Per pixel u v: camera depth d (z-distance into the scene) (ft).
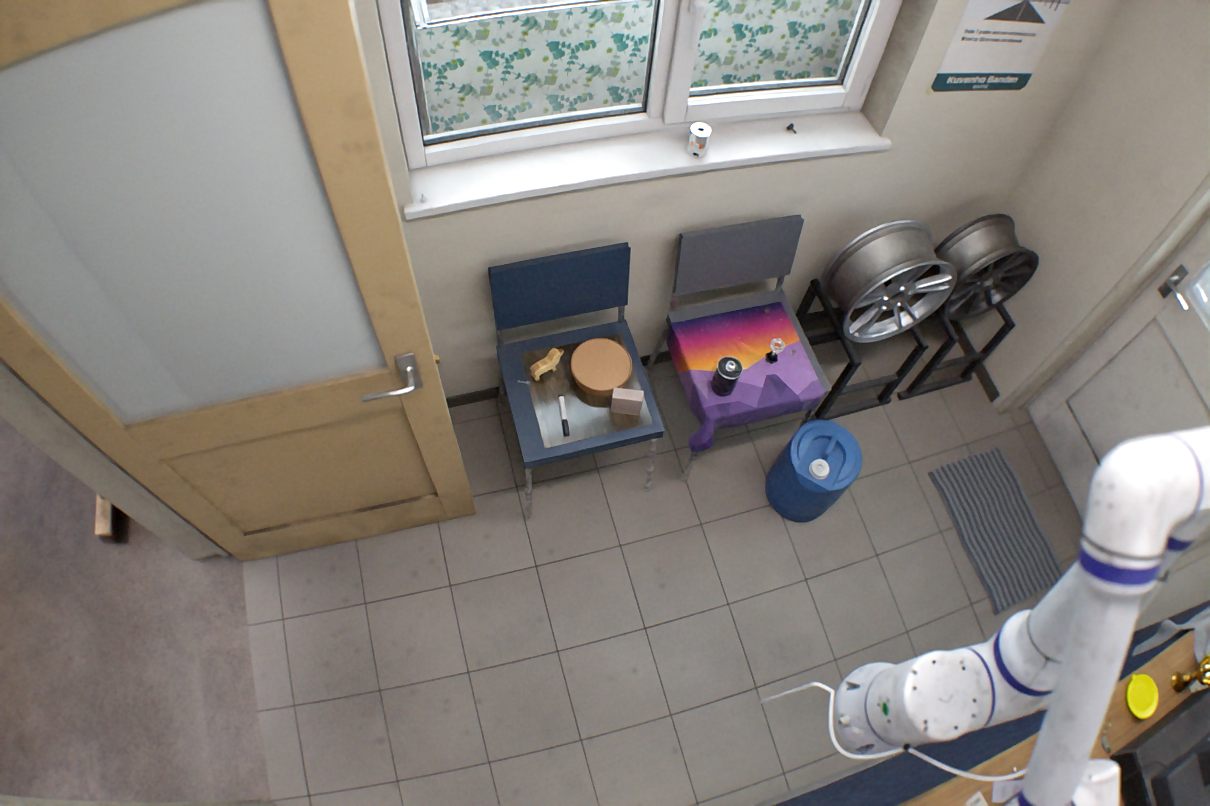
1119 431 7.395
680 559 7.931
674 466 8.519
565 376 7.245
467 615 7.525
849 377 7.886
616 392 6.830
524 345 7.422
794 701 7.121
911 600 7.704
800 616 7.611
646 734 6.933
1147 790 3.512
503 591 7.679
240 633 7.249
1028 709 3.470
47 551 7.511
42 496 7.879
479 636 7.412
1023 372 8.377
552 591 7.702
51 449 4.986
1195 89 4.838
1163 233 5.737
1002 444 8.790
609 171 6.046
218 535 6.865
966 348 9.445
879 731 3.777
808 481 7.363
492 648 7.352
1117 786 2.636
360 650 7.257
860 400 9.069
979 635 7.469
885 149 6.541
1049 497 8.394
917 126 6.483
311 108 3.105
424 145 5.907
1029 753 4.039
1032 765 2.647
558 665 7.284
